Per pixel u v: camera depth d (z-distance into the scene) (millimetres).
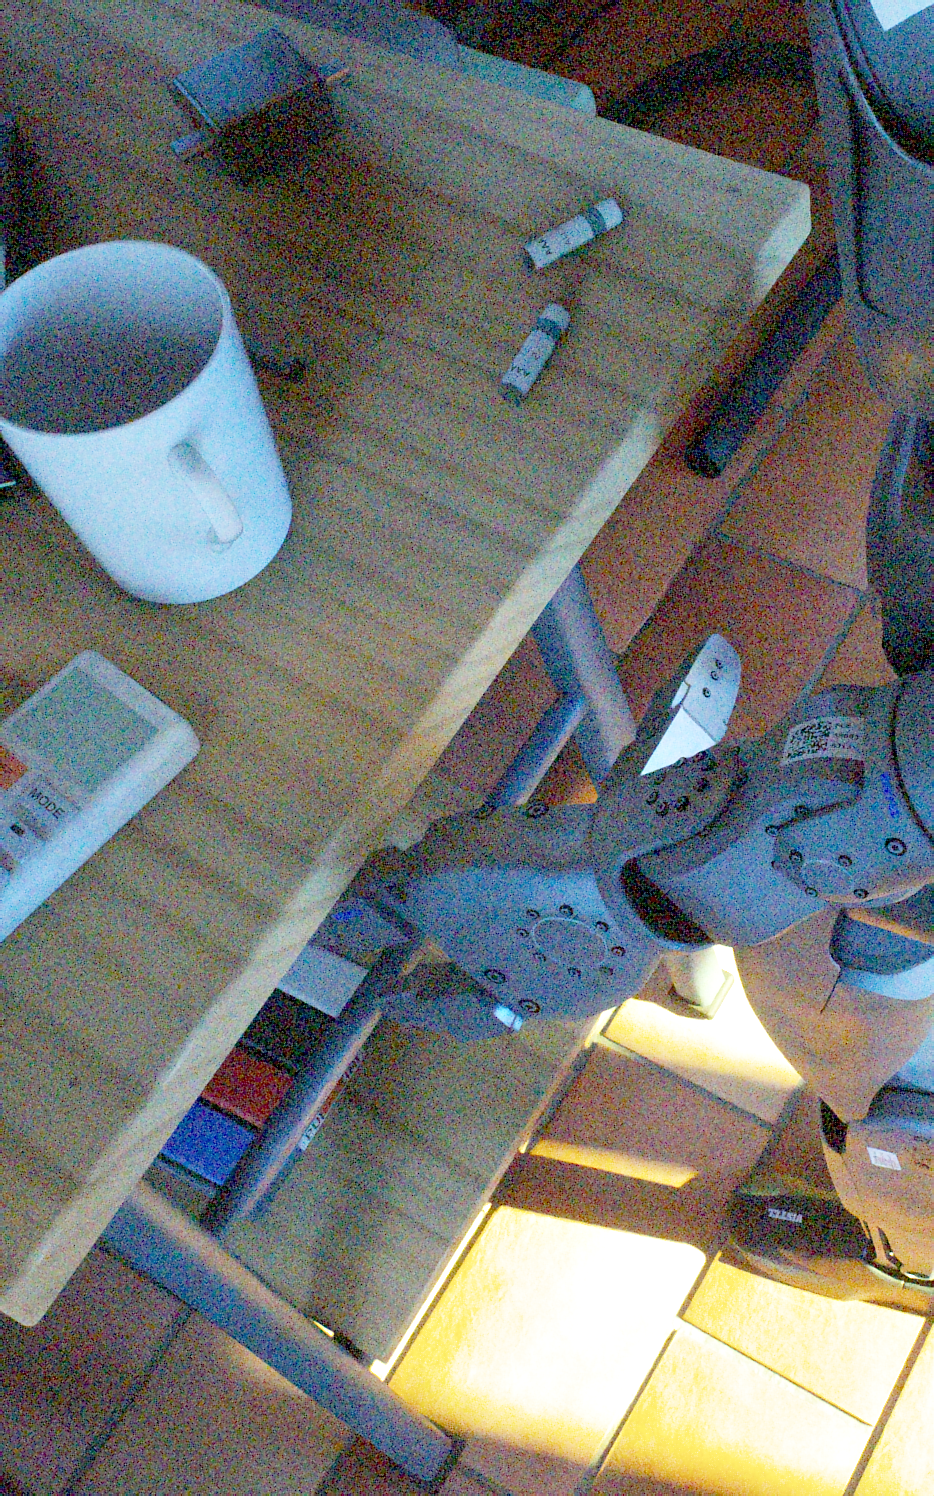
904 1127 949
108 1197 555
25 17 842
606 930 603
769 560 1628
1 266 714
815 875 539
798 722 552
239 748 619
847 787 526
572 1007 643
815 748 538
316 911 603
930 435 691
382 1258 1097
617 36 2026
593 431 680
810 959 772
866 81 364
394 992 713
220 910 587
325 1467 1253
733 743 588
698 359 707
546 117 775
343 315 723
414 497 671
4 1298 527
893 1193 1043
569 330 708
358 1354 1084
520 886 603
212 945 581
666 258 724
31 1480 1266
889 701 523
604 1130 1363
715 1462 1234
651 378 691
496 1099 1144
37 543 675
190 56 817
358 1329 1076
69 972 580
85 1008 573
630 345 701
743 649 1580
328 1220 1112
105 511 599
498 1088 1148
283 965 597
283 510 656
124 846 603
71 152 789
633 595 1621
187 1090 573
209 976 575
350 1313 1081
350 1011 968
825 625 1586
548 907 603
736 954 827
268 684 632
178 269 612
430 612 642
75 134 796
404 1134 1137
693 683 664
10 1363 1310
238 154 756
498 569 650
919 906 704
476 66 1416
